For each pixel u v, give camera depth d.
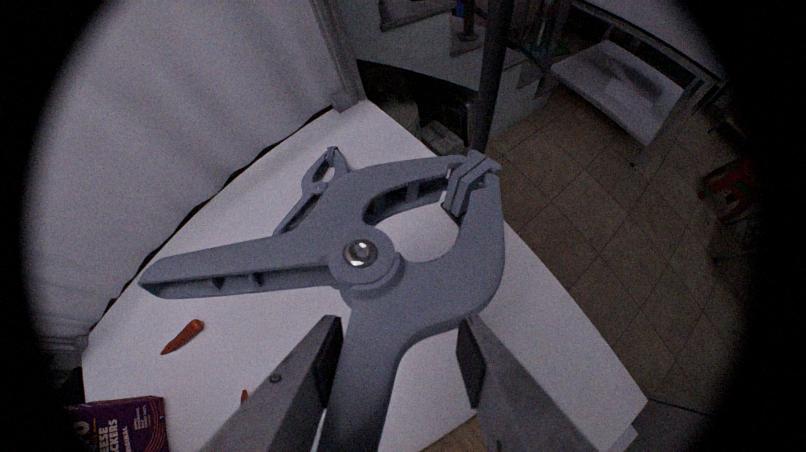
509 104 1.187
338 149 0.472
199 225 0.497
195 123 0.381
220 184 0.519
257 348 0.369
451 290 0.094
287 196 0.476
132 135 0.294
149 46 0.224
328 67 0.476
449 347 0.331
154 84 0.273
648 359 0.785
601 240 1.062
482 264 0.101
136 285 0.473
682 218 0.986
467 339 0.080
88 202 0.295
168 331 0.406
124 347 0.408
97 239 0.359
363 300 0.090
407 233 0.406
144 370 0.377
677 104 1.199
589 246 1.065
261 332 0.379
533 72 1.112
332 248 0.098
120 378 0.375
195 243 0.479
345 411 0.067
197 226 0.497
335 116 0.545
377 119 0.518
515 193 1.242
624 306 0.915
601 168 1.212
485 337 0.076
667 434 0.412
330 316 0.095
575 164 1.250
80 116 0.208
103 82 0.205
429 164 0.140
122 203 0.359
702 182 1.027
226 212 0.493
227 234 0.469
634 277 0.952
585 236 1.088
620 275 0.975
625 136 1.269
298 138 0.538
